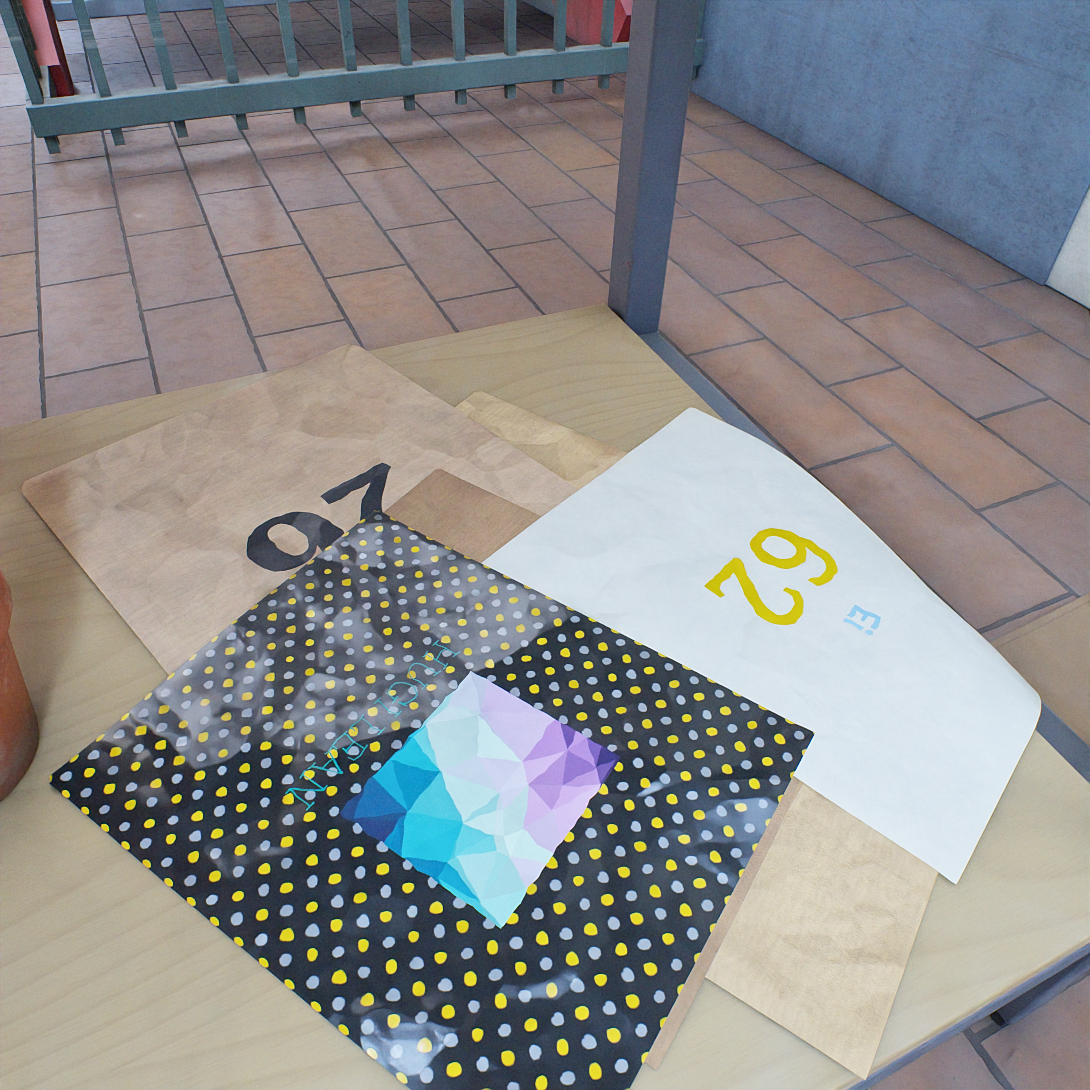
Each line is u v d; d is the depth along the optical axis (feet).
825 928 1.131
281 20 4.763
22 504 1.703
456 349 2.171
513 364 2.127
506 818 1.223
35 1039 1.011
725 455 1.871
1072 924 1.146
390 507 1.707
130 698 1.373
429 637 1.463
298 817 1.218
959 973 1.096
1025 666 2.351
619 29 6.469
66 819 1.218
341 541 1.624
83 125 4.658
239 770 1.271
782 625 1.506
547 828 1.214
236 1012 1.041
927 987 1.083
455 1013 1.043
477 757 1.294
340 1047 1.016
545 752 1.304
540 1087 0.988
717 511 1.731
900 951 1.112
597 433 1.927
